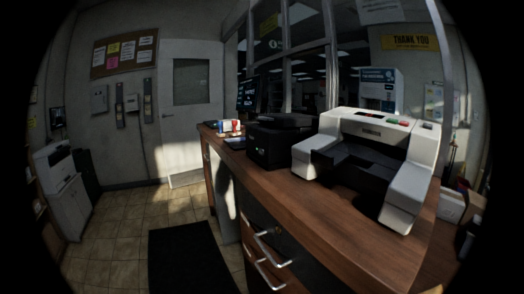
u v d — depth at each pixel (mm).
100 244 834
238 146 616
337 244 175
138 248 984
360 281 126
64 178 745
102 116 1507
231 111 2424
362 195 279
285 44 883
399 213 156
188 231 1318
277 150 398
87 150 1376
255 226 442
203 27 1855
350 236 184
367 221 206
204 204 1771
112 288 494
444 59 192
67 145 855
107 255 763
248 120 1281
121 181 1837
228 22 1736
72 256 487
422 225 154
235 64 2249
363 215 222
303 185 336
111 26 1147
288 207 265
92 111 1347
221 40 2018
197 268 938
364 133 289
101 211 1277
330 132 363
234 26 1538
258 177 377
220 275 905
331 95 678
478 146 737
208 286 799
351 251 158
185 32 1765
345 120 323
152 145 1989
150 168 2040
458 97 1051
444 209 262
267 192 319
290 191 315
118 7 1062
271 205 311
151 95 1810
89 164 1397
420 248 116
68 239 602
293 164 372
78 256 543
